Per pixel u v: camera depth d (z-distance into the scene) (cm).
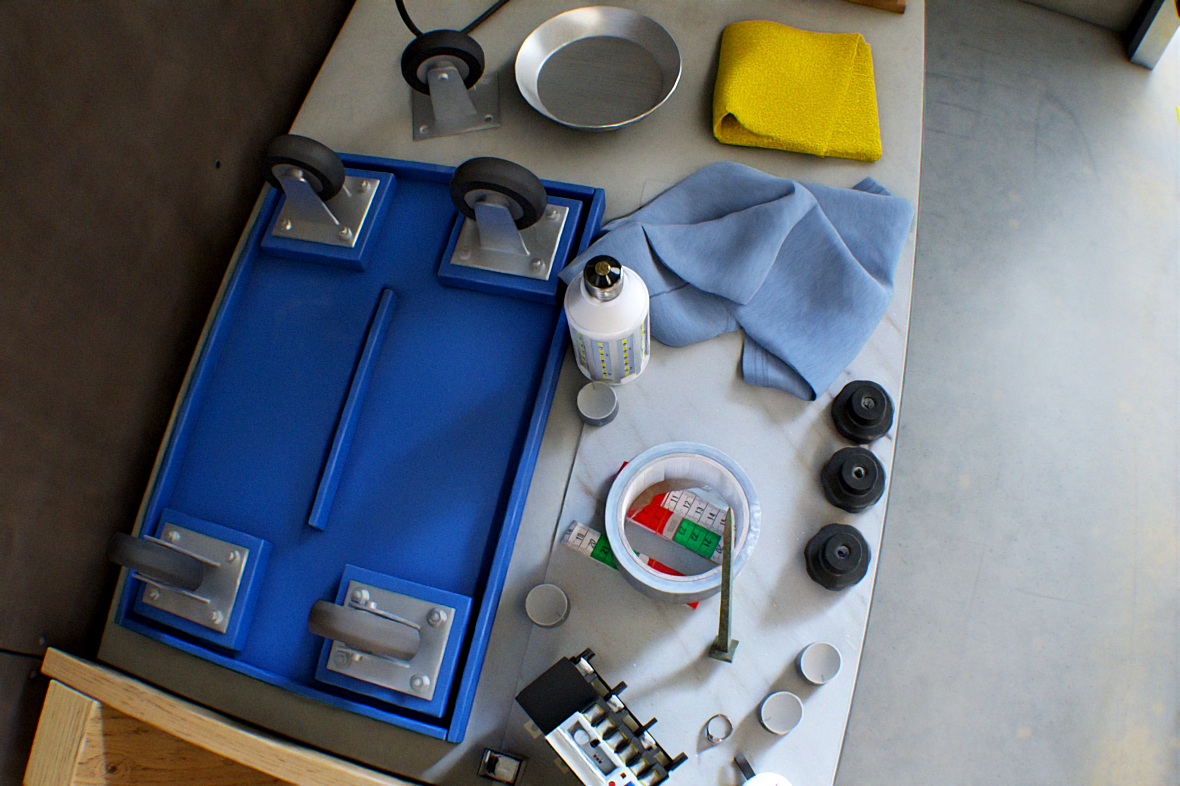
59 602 61.5
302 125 81.3
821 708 59.9
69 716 53.5
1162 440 143.7
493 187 62.9
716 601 63.2
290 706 62.7
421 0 85.9
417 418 69.0
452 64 73.7
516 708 61.5
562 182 73.2
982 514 142.5
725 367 69.3
